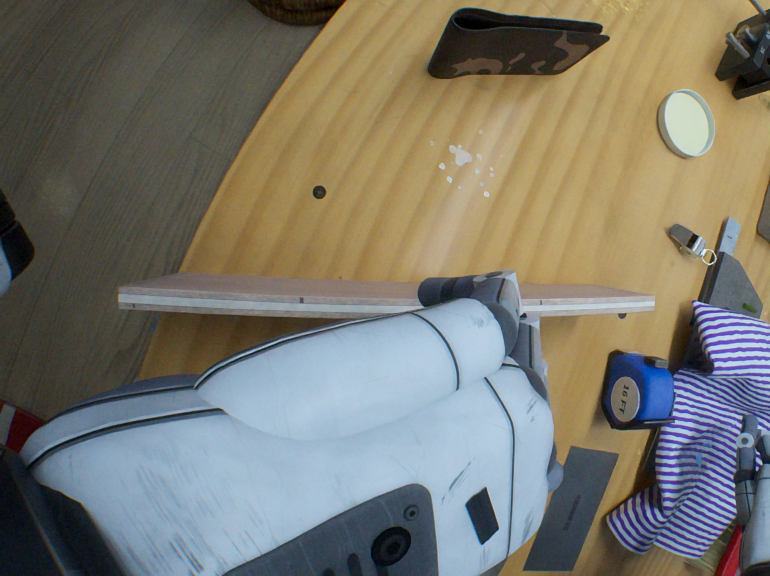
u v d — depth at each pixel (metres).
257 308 0.176
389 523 0.057
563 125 0.383
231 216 0.234
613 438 0.405
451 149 0.327
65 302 0.565
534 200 0.367
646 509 0.376
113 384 0.620
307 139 0.265
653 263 0.436
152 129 0.699
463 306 0.088
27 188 0.513
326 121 0.273
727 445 0.474
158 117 0.707
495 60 0.313
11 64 0.471
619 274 0.413
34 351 0.509
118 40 0.629
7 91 0.471
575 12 0.391
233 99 0.816
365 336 0.069
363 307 0.207
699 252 0.443
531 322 0.141
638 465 0.422
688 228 0.464
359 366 0.064
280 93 0.253
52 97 0.540
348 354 0.064
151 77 0.689
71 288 0.576
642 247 0.429
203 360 0.218
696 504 0.452
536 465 0.094
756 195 0.531
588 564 0.384
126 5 0.630
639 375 0.362
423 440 0.069
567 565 0.369
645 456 0.427
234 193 0.236
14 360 0.477
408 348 0.073
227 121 0.810
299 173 0.262
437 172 0.321
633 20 0.430
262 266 0.246
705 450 0.460
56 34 0.531
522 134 0.361
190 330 0.214
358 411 0.061
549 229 0.374
